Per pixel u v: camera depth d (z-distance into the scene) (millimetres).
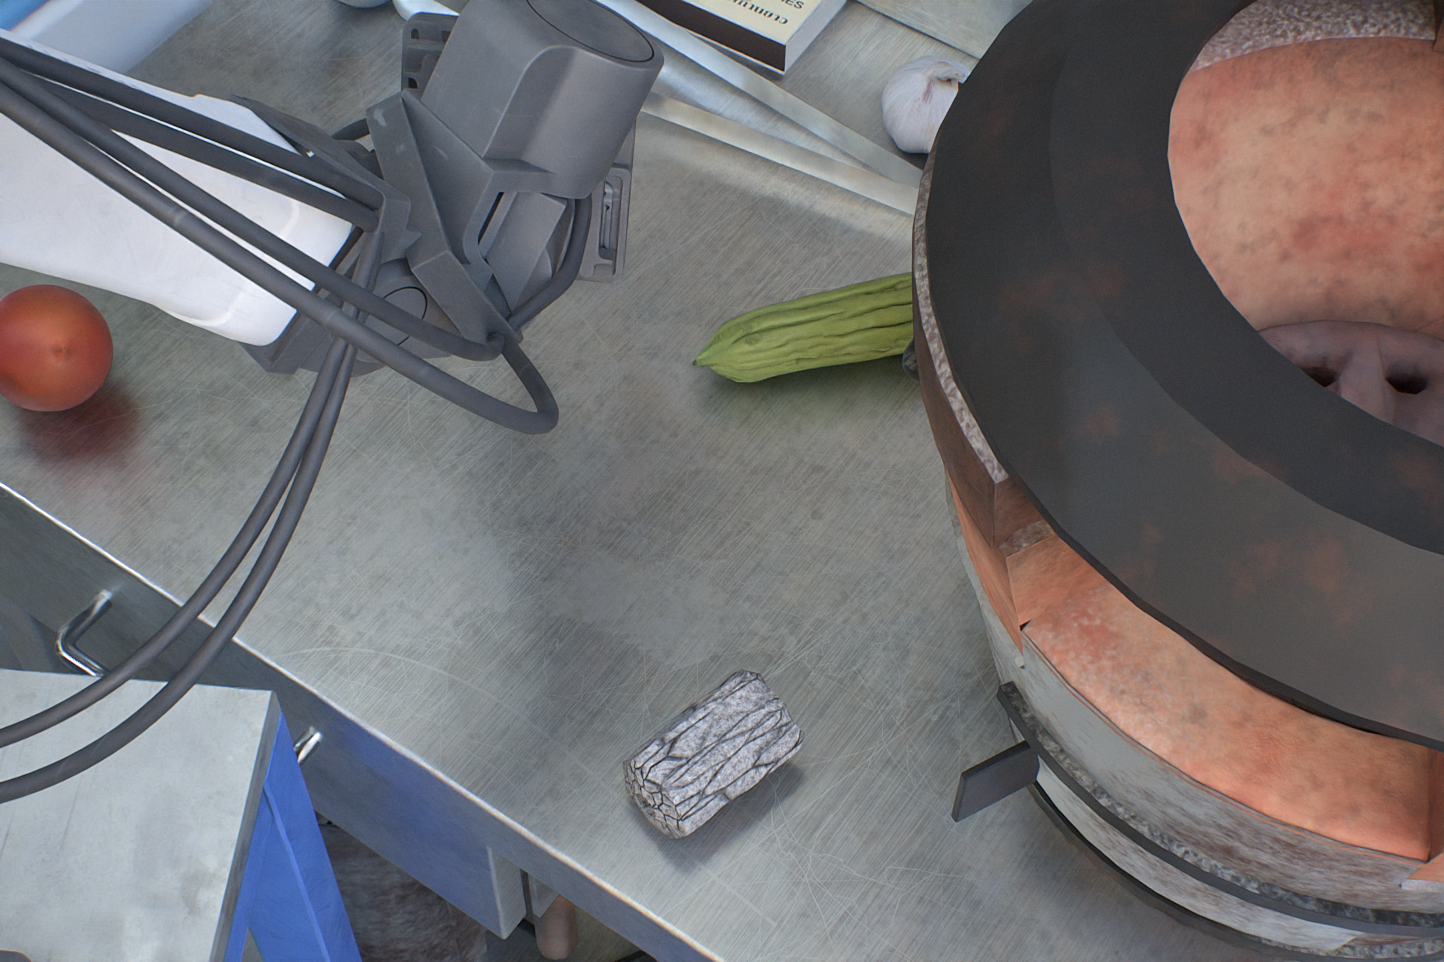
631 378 986
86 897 807
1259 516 581
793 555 932
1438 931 723
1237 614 585
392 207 649
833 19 1125
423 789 889
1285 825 663
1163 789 696
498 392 980
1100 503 604
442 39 829
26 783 614
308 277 546
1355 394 819
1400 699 573
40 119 492
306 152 690
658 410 976
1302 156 813
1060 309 621
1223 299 614
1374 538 569
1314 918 727
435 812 941
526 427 575
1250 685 686
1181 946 830
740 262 1027
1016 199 648
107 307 1006
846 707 889
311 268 544
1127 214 632
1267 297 847
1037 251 633
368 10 1124
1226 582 586
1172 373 598
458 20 702
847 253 1032
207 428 966
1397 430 588
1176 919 807
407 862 1021
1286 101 798
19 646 1213
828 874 845
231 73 1096
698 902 838
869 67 1105
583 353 994
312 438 635
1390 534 568
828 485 953
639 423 971
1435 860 650
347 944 1049
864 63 1106
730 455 962
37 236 581
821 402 980
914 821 859
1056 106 657
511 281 741
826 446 965
